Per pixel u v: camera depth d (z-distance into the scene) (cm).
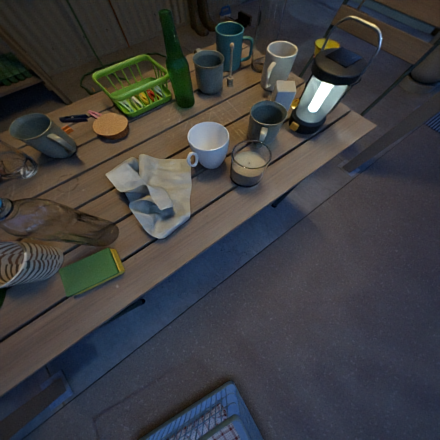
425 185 124.4
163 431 73.5
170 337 90.9
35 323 31.1
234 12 203.3
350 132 47.3
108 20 156.0
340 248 108.0
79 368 86.0
